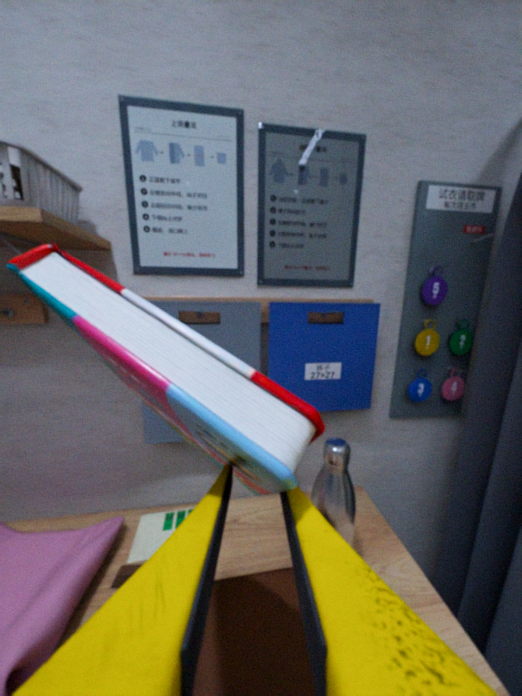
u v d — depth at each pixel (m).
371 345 0.595
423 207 0.570
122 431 0.593
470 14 0.516
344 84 0.510
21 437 0.563
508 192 0.606
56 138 0.463
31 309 0.496
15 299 0.489
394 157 0.553
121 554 0.522
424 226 0.580
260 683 0.319
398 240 0.592
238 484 0.667
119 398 0.576
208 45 0.466
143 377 0.094
